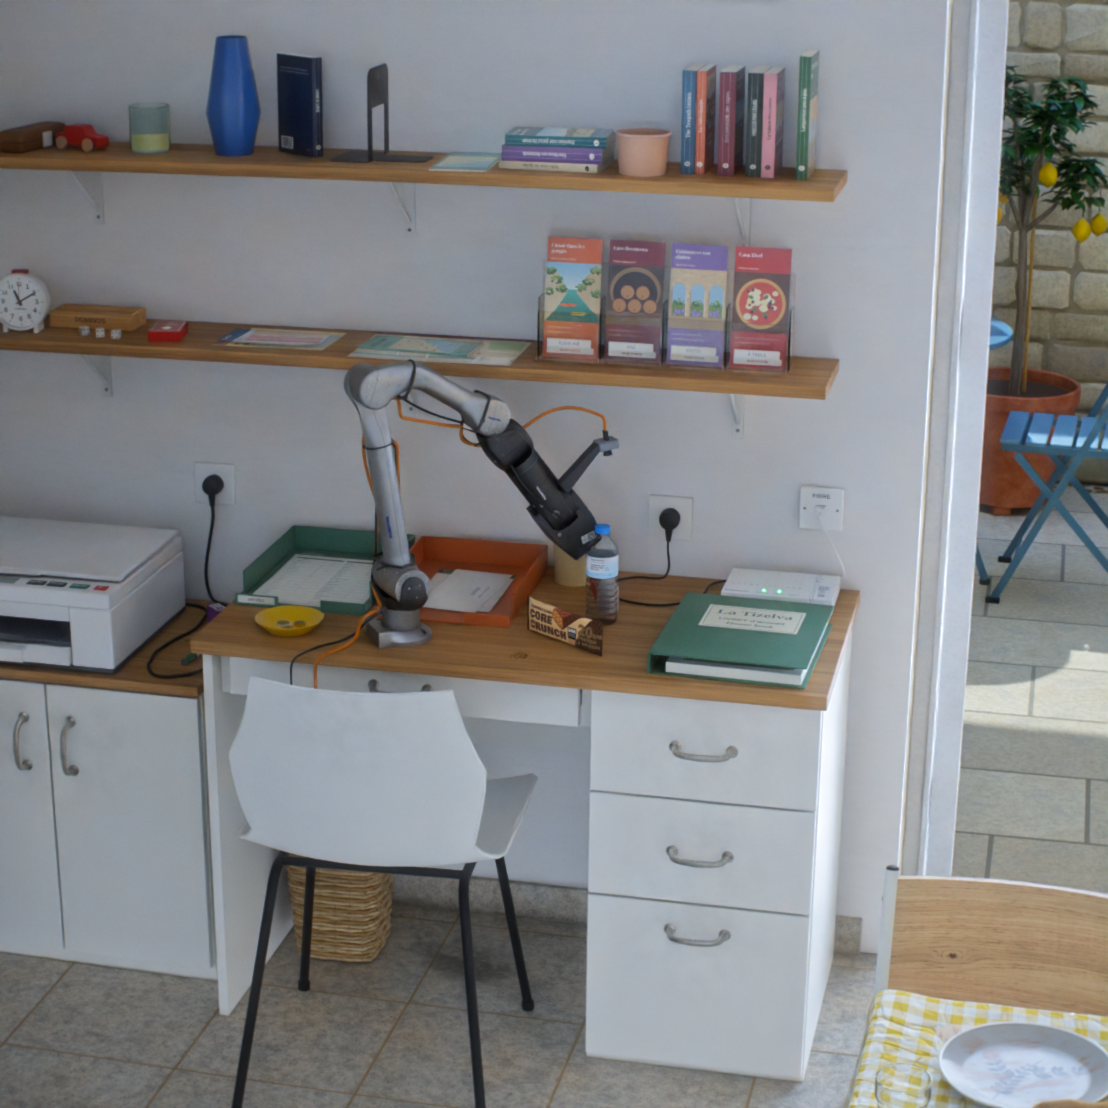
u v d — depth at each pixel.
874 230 4.044
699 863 3.860
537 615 3.990
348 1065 4.066
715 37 4.003
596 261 4.071
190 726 4.135
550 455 4.313
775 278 4.006
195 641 3.966
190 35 4.219
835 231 4.060
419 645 3.949
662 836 3.910
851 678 4.312
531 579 4.198
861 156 4.009
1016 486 7.180
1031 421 6.617
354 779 3.673
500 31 4.086
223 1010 4.226
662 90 4.053
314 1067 4.058
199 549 4.541
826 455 4.191
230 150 4.117
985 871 4.826
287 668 3.997
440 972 4.397
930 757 4.498
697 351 4.040
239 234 4.318
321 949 4.428
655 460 4.269
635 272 4.060
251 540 4.509
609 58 4.057
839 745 4.174
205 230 4.331
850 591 4.233
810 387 3.928
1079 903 2.949
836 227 4.058
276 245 4.308
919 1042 2.682
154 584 4.316
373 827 3.710
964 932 2.991
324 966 4.415
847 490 4.202
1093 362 7.457
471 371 4.059
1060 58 7.191
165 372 4.440
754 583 4.161
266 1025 4.197
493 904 4.622
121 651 4.183
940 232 4.160
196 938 4.273
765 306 4.017
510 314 4.246
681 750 3.853
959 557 4.468
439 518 4.403
